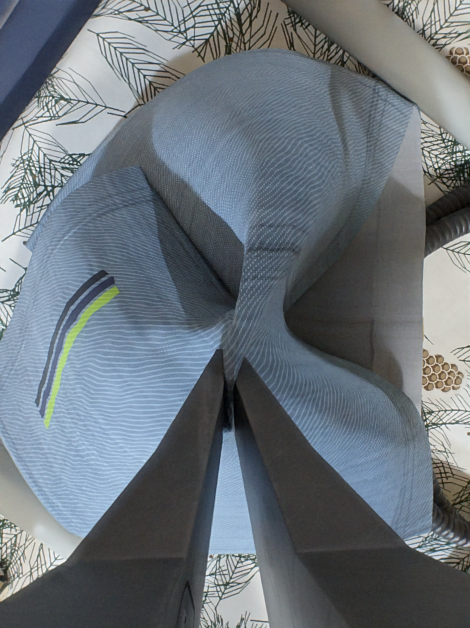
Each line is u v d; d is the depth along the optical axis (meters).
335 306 0.229
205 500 0.076
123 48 0.233
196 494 0.068
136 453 0.136
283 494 0.068
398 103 0.230
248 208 0.123
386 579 0.050
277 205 0.119
